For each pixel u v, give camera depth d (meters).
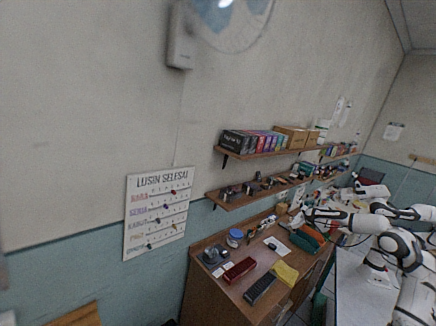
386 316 1.287
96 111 0.690
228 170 1.306
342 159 3.143
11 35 0.506
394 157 3.544
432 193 3.209
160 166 0.946
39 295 0.793
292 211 2.065
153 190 0.955
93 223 0.831
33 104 0.579
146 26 0.696
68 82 0.613
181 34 0.724
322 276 1.977
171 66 0.806
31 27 0.523
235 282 1.181
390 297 1.434
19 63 0.532
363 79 2.408
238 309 1.043
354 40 1.844
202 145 1.074
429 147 3.227
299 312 1.954
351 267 1.651
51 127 0.626
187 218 1.212
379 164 3.704
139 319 1.263
